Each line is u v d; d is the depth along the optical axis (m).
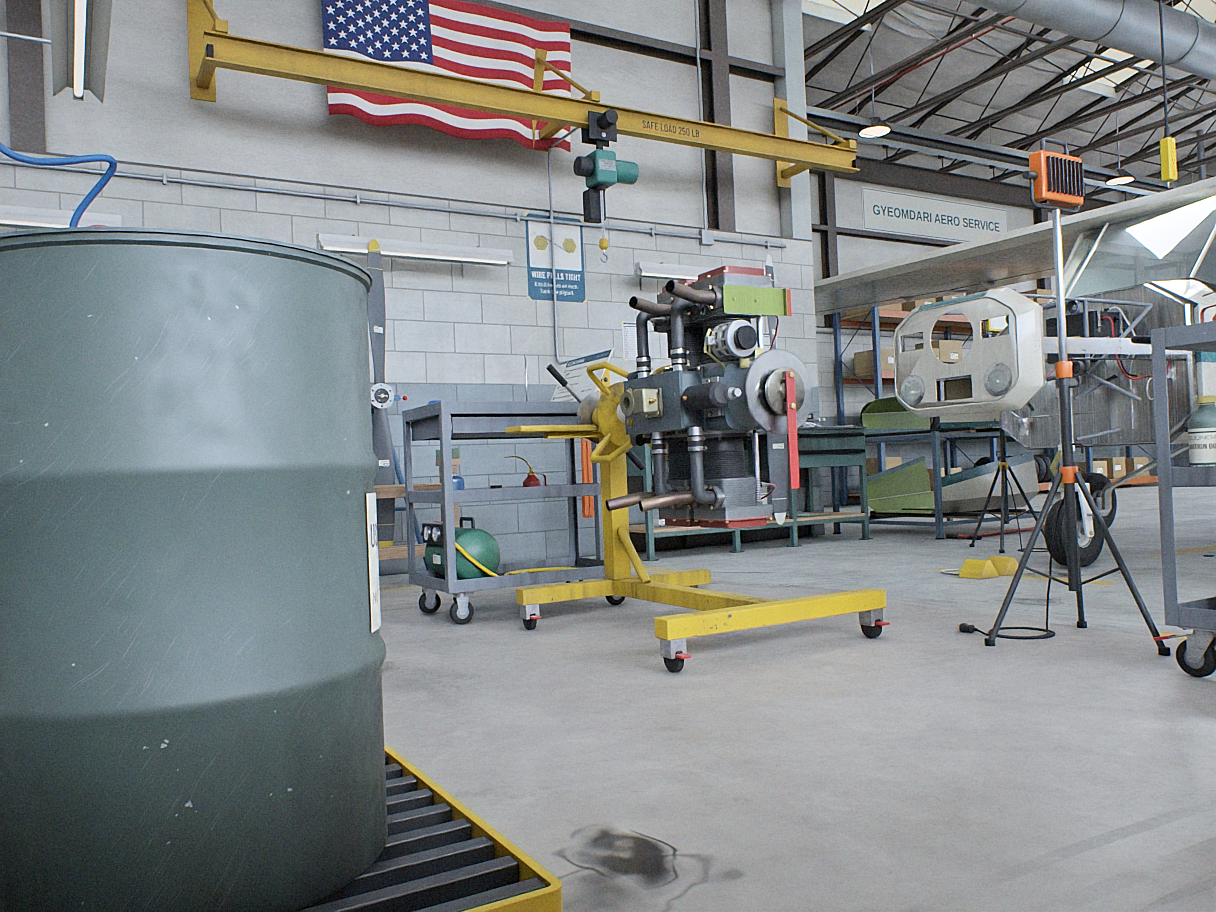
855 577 4.814
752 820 1.574
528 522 6.438
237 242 0.986
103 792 0.931
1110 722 2.055
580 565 4.548
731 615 2.821
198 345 0.965
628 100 7.129
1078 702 2.230
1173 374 4.566
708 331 2.934
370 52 5.959
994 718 2.124
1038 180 2.898
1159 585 4.083
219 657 0.966
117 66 5.396
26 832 0.942
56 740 0.934
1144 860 1.358
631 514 6.852
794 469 2.866
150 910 0.936
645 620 3.718
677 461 3.294
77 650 0.933
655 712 2.301
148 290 0.949
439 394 6.147
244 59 4.901
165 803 0.942
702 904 1.278
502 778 1.847
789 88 7.738
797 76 7.786
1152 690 2.312
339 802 1.063
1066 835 1.458
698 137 6.353
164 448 0.949
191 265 0.965
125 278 0.943
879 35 10.893
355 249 5.586
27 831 0.942
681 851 1.459
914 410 4.641
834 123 10.642
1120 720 2.067
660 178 7.253
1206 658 2.396
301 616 1.028
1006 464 5.928
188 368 0.961
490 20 6.409
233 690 0.968
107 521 0.936
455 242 6.236
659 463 3.211
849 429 7.062
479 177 6.498
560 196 6.811
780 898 1.287
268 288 1.012
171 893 0.942
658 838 1.514
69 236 0.933
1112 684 2.388
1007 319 4.954
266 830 0.988
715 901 1.286
